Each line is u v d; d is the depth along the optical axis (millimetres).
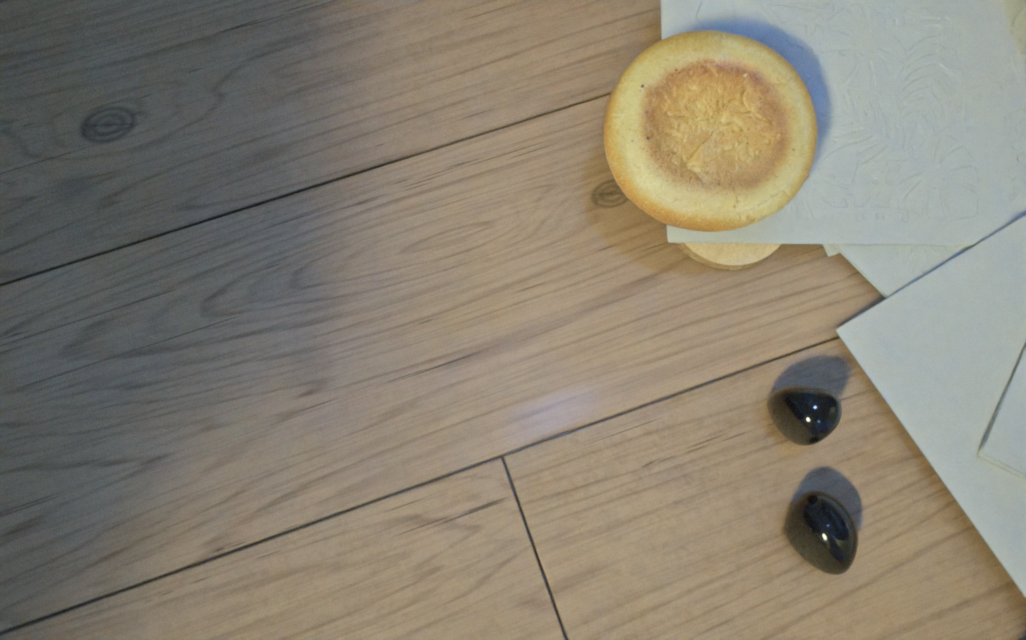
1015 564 350
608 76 406
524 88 404
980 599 359
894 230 382
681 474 366
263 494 360
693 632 353
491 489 363
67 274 378
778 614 355
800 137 340
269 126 396
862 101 386
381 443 366
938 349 372
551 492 363
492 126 399
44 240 381
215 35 405
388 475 363
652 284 384
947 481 359
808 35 386
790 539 354
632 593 355
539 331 378
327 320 377
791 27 386
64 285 377
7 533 354
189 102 398
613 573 357
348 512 359
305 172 392
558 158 396
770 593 357
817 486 367
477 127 399
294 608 350
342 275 381
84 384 368
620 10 414
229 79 401
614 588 356
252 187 389
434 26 410
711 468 367
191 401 367
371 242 385
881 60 388
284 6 410
